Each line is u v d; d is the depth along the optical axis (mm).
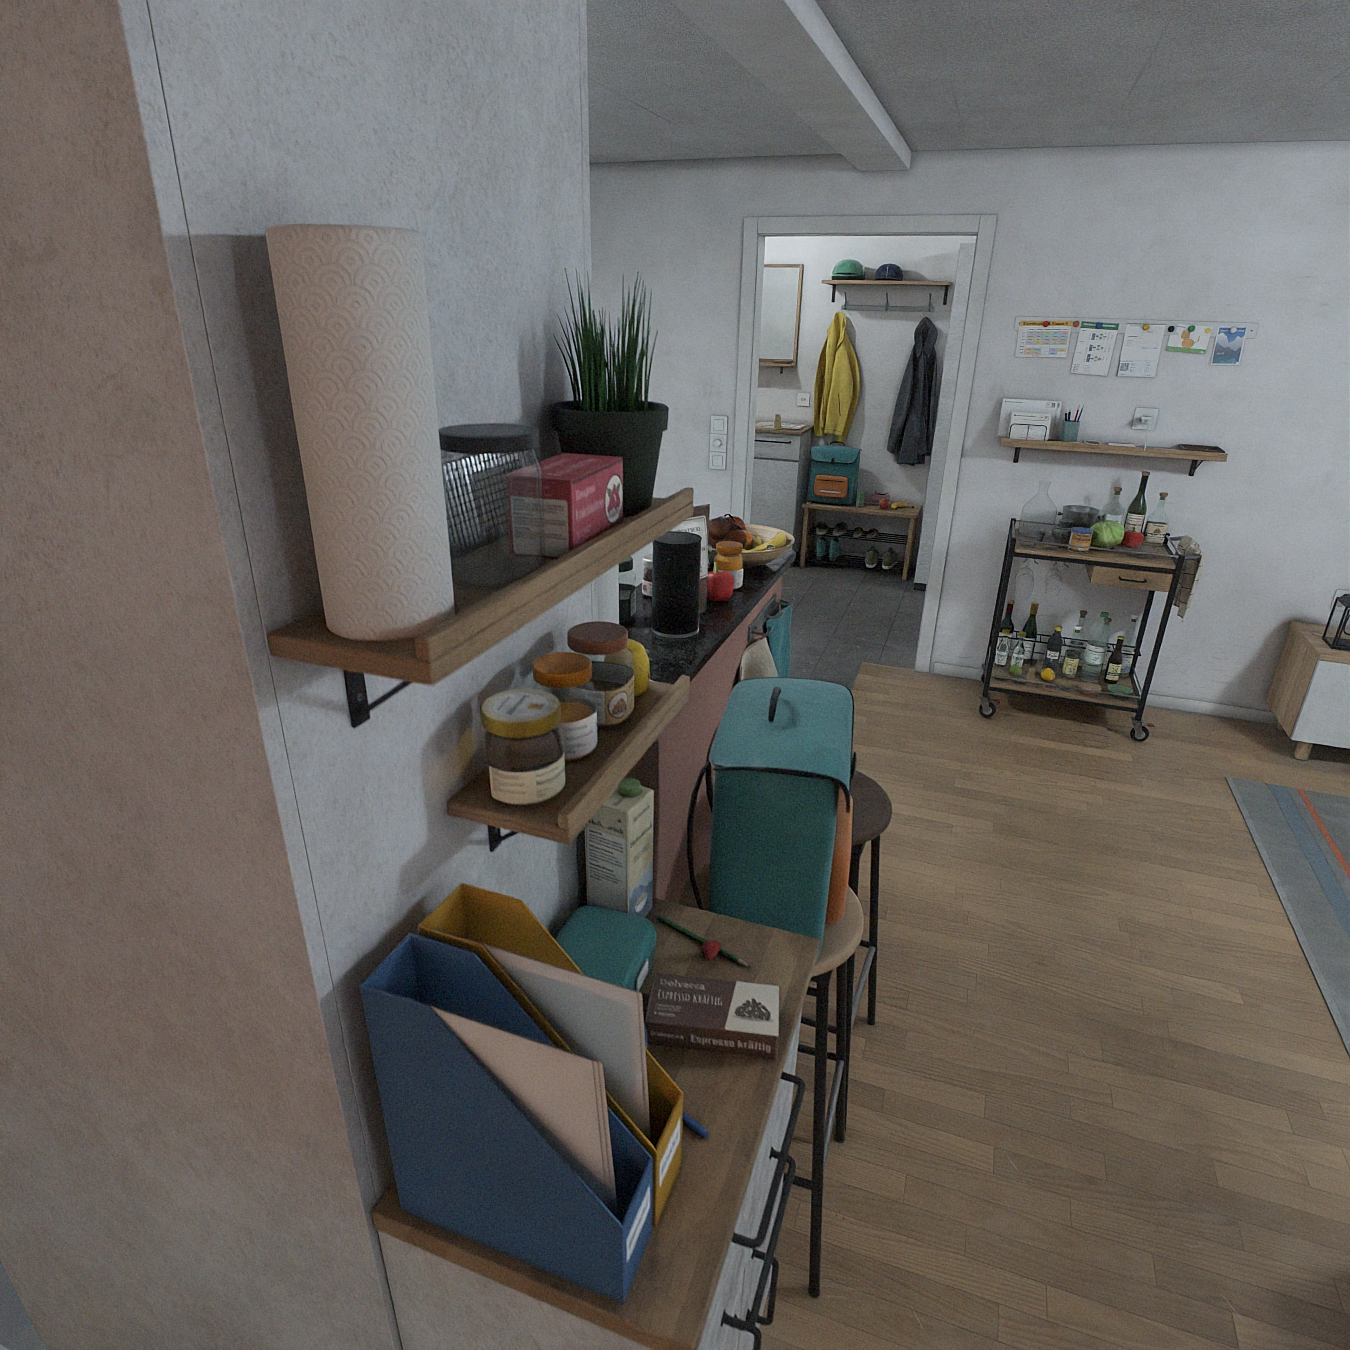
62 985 879
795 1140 1914
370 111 615
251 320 548
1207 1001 2313
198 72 484
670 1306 768
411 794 803
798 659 4502
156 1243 1062
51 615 649
